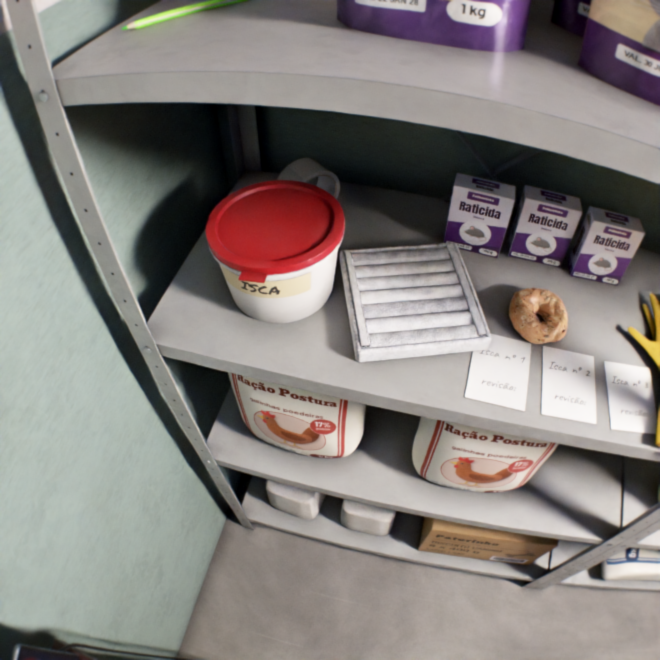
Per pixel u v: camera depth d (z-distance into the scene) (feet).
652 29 0.899
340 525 4.370
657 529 2.513
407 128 2.633
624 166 0.980
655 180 0.973
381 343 2.116
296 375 2.112
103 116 1.841
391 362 2.147
